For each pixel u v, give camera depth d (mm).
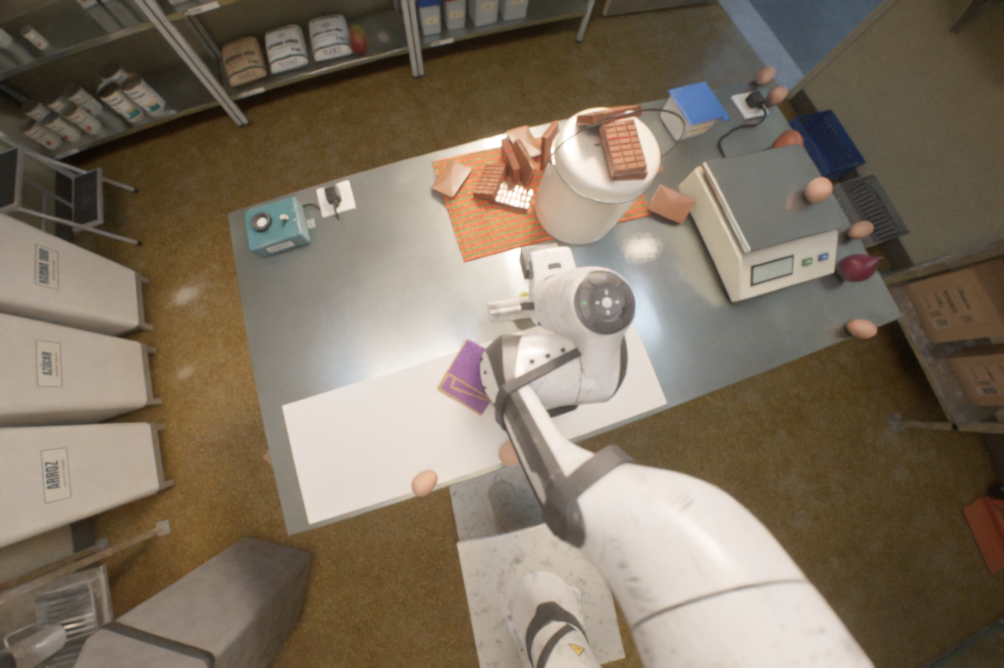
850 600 1317
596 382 341
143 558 1344
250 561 1189
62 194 1647
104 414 1281
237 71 1554
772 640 123
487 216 704
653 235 703
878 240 1639
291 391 632
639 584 169
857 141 1621
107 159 1759
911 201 1489
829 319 668
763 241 595
